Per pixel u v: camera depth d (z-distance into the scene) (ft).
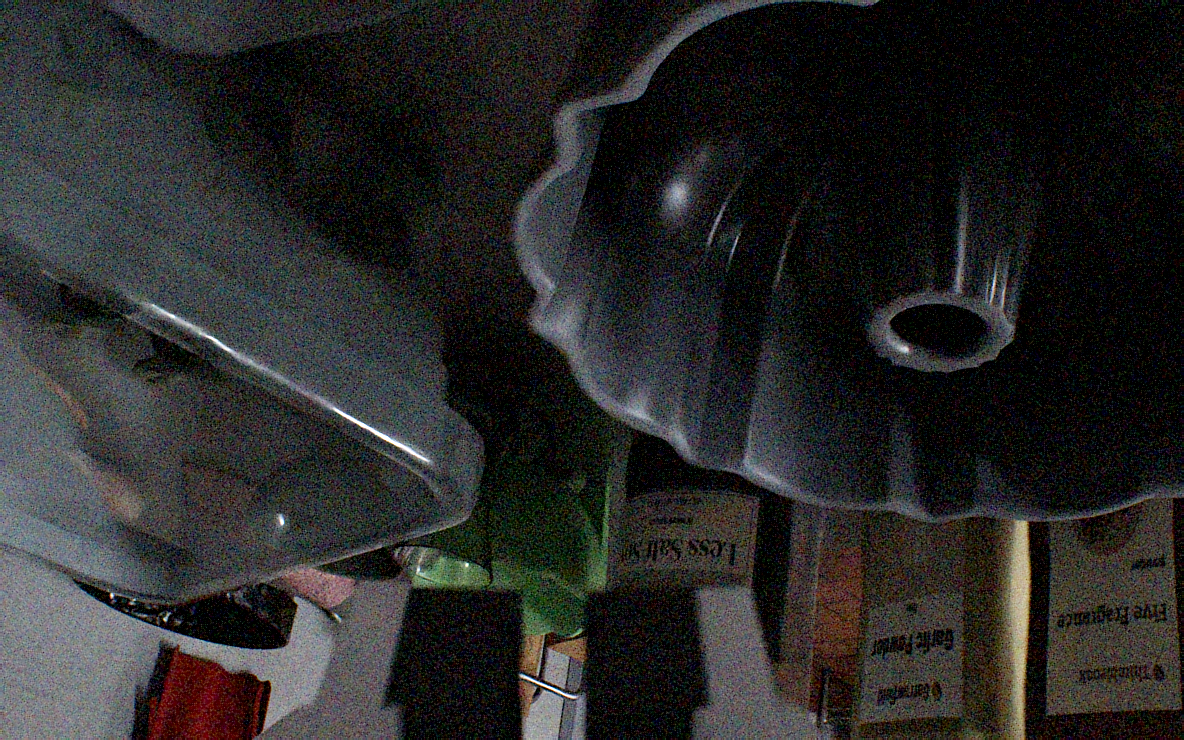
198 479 2.957
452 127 1.545
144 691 9.125
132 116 1.672
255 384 2.412
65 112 1.548
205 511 3.045
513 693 0.283
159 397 2.582
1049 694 1.530
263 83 1.546
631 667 0.280
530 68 1.415
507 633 0.298
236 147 1.566
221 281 2.051
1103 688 1.472
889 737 1.782
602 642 0.289
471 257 1.816
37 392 2.708
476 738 0.269
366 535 2.478
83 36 1.390
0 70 1.640
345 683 0.271
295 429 2.583
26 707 8.526
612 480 2.469
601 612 0.300
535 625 2.636
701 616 0.299
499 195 1.657
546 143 1.045
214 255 1.976
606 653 0.285
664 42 0.821
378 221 1.593
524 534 2.276
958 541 1.793
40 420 2.871
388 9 1.377
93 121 1.546
